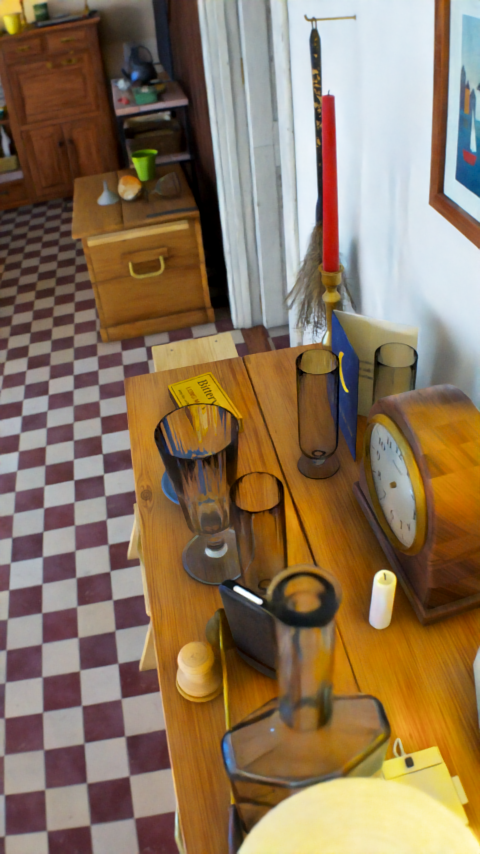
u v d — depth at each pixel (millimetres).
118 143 4337
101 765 1400
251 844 278
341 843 275
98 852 1246
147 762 1401
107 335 2697
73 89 3612
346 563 680
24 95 3573
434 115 616
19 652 1642
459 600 600
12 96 3555
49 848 1254
